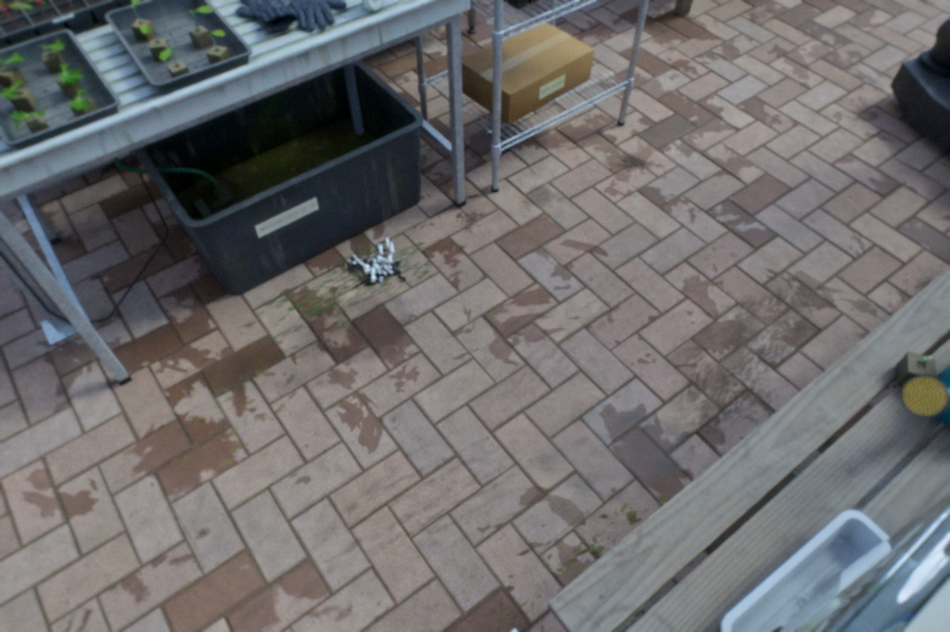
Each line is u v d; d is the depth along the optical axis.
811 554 0.798
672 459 1.779
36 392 1.914
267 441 1.817
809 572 0.820
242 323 2.055
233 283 2.068
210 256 1.956
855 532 0.823
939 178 2.425
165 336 2.029
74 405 1.886
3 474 1.765
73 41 1.618
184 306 2.096
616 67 2.855
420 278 2.158
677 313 2.066
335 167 2.001
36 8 1.709
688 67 2.851
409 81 2.808
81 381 1.934
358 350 1.995
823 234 2.262
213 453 1.795
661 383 1.916
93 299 2.115
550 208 2.345
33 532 1.672
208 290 2.135
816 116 2.645
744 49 2.931
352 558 1.626
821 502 0.875
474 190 2.405
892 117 2.639
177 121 1.502
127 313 2.083
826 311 2.066
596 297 2.107
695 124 2.623
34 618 1.548
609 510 1.693
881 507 0.870
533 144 2.554
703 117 2.647
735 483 0.892
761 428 0.940
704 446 1.799
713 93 2.747
